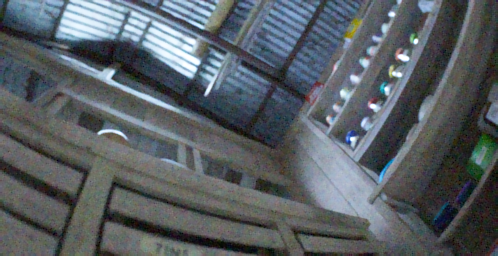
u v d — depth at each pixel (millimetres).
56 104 1144
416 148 813
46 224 237
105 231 297
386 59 1398
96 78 1685
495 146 593
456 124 850
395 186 880
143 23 2285
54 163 336
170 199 472
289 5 2164
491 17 644
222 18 1988
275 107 2463
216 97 2461
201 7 2218
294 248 500
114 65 2174
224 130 2187
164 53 2373
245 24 2032
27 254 179
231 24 2251
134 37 2336
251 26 2055
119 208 353
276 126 2517
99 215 318
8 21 1431
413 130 812
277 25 2236
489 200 645
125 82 2082
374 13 1537
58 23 1769
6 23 1430
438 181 969
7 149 276
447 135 862
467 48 673
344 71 1695
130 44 2364
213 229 433
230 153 1964
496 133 650
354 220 749
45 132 383
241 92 2430
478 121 767
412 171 875
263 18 2042
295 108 2442
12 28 1449
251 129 2487
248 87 2410
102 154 442
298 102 2430
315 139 2037
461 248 688
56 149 371
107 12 2056
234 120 2531
